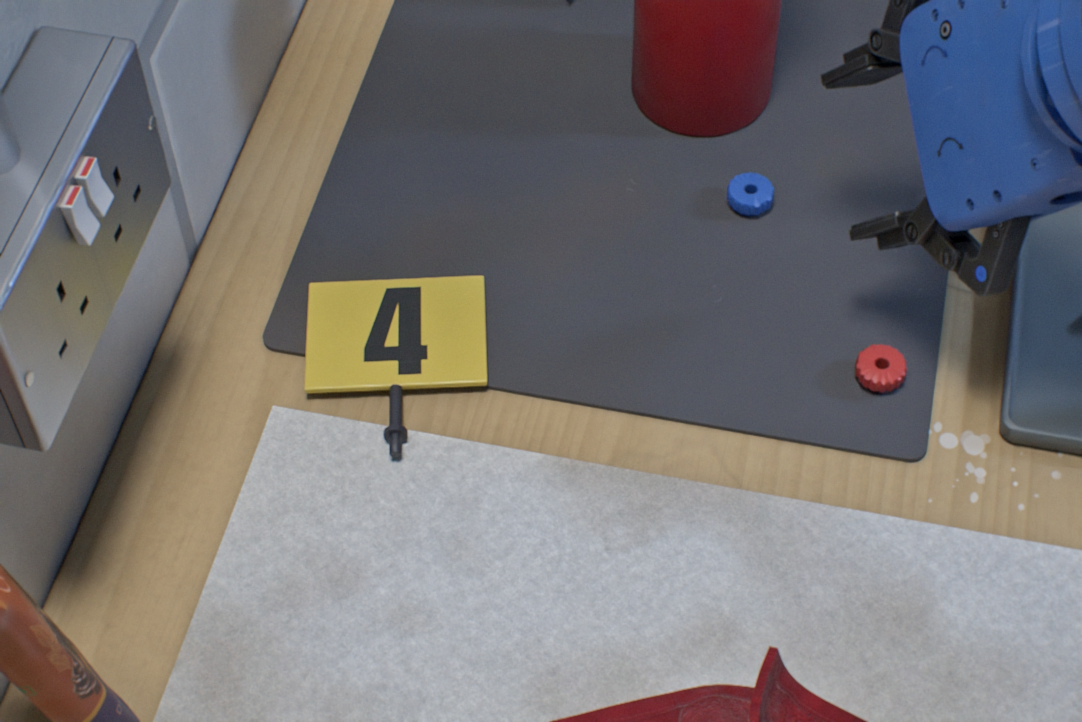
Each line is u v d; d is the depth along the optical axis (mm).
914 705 804
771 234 966
